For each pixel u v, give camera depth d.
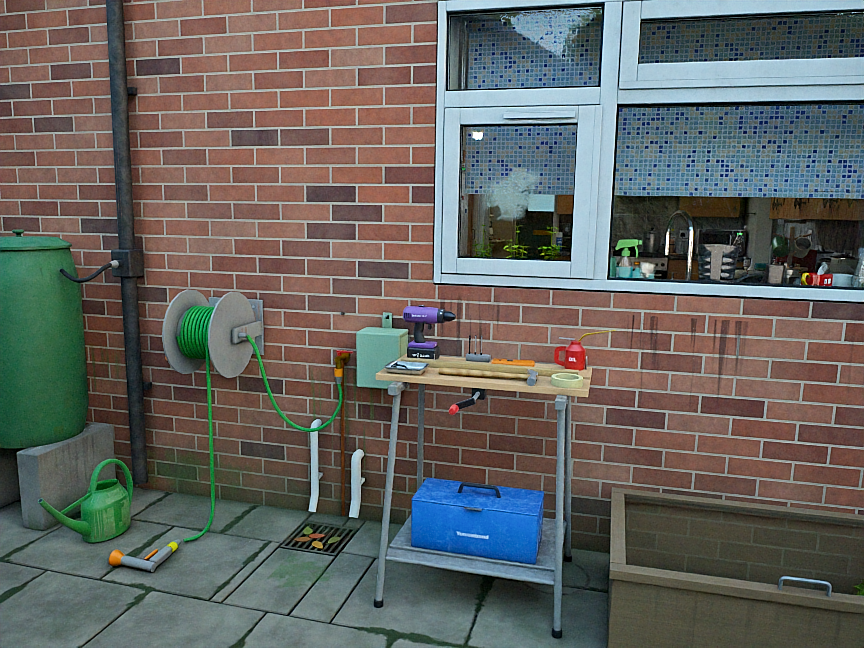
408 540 2.406
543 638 2.157
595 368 2.605
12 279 2.702
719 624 1.891
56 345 2.831
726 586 1.859
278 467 3.039
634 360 2.562
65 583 2.419
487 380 2.240
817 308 2.371
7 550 2.641
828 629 1.816
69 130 3.049
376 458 2.906
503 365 2.363
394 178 2.694
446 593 2.406
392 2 2.588
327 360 2.894
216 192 2.906
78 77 2.995
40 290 2.755
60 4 2.962
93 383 3.233
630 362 2.567
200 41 2.817
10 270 2.701
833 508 2.459
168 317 2.669
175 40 2.846
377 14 2.610
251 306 2.885
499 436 2.748
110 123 2.989
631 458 2.623
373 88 2.659
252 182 2.855
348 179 2.744
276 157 2.810
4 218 3.220
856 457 2.413
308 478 3.008
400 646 2.106
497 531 2.267
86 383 3.045
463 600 2.364
